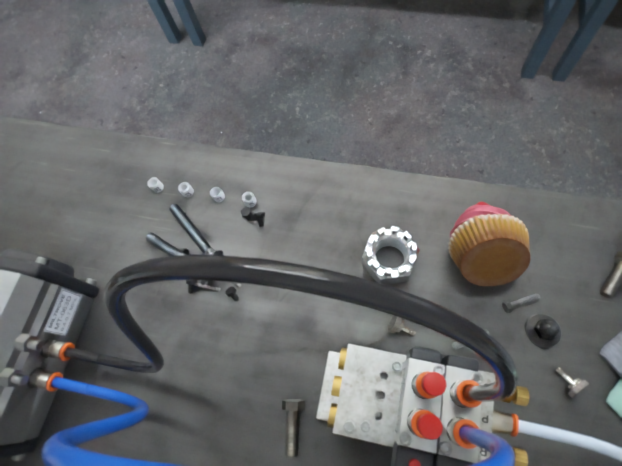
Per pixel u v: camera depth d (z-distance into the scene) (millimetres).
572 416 338
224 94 1502
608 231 391
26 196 458
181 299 401
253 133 1431
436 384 219
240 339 382
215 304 396
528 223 400
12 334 321
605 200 402
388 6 1589
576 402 342
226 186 442
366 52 1518
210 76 1537
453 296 381
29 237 439
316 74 1500
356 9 1597
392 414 284
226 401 364
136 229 432
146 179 453
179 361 380
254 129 1436
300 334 380
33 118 1533
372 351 300
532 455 331
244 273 119
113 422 208
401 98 1432
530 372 353
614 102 1357
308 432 350
